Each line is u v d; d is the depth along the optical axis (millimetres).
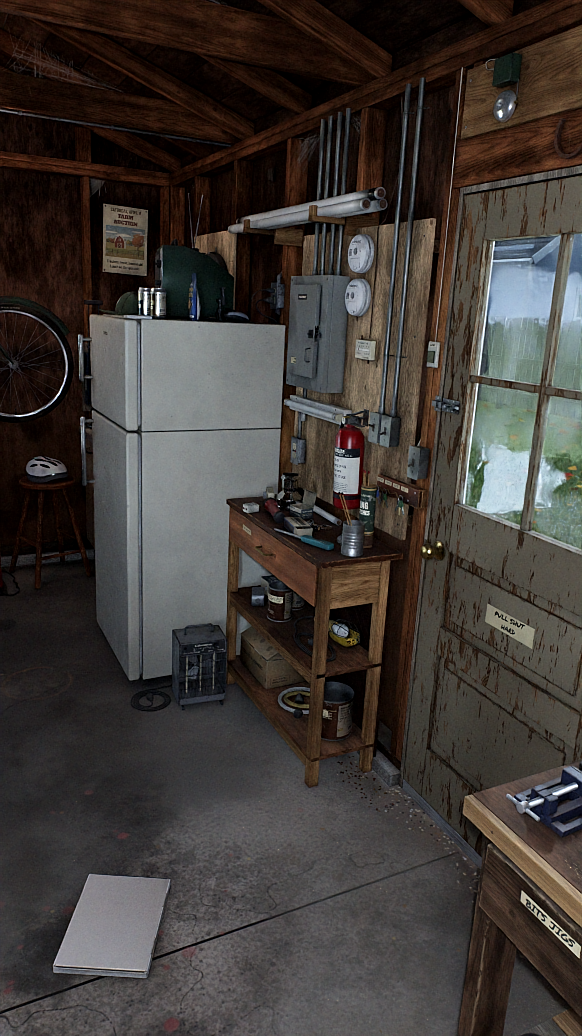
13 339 4127
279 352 3195
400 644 2646
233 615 3302
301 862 2325
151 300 2992
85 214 4414
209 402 3113
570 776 1345
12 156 4167
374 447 2665
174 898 2159
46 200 4380
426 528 2451
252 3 2559
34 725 2990
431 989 1910
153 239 4710
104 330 3202
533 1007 1876
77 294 4595
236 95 3370
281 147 3304
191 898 2162
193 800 2588
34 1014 1790
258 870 2283
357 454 2663
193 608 3339
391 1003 1866
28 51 3636
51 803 2535
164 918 2087
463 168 2156
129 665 3275
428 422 2401
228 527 3309
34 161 4222
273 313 3587
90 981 1890
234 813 2533
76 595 4318
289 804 2594
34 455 4735
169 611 3289
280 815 2535
